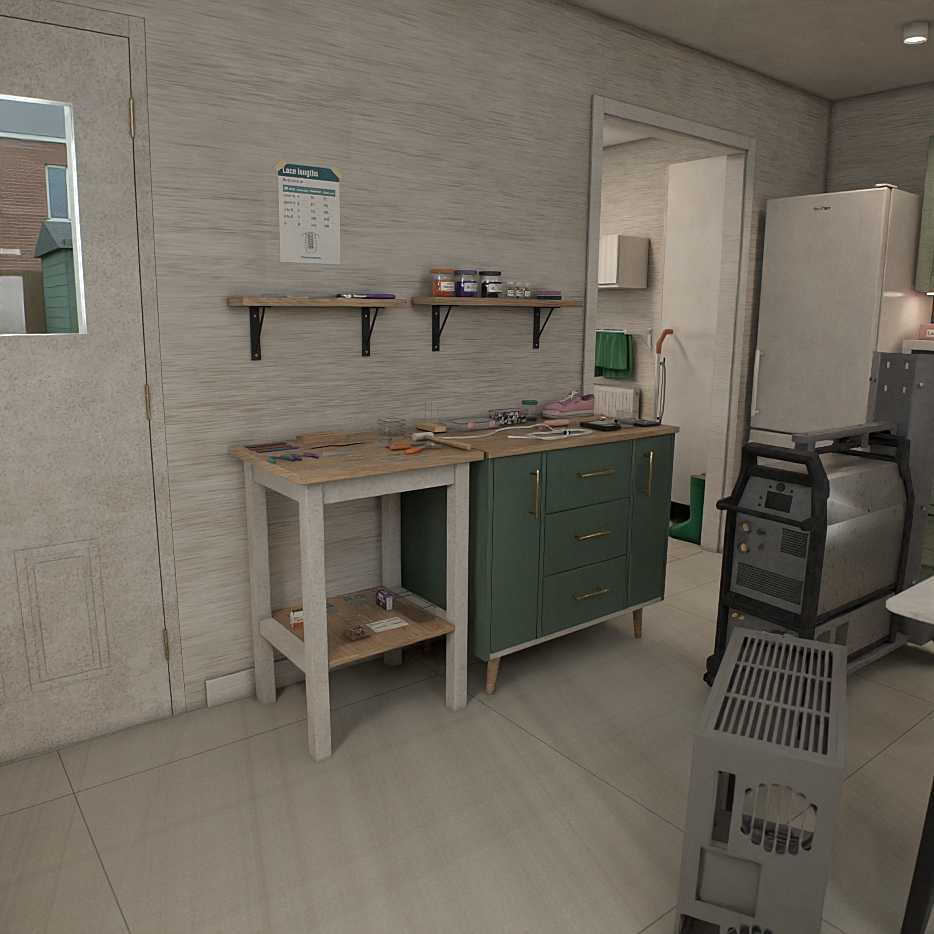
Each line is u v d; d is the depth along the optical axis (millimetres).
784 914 1291
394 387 2661
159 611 2282
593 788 2029
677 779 2068
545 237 2968
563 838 1830
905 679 2635
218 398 2288
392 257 2571
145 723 2310
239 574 2422
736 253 3759
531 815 1916
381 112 2455
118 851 1751
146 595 2250
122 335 2091
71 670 2150
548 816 1912
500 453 2304
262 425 2388
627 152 5223
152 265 2108
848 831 1842
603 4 2854
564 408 2996
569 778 2074
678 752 2199
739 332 3838
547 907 1608
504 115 2753
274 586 2504
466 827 1868
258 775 2068
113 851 1750
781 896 1288
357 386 2571
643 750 2210
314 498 1993
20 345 1941
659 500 2837
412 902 1619
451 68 2585
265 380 2369
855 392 3494
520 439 2497
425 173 2594
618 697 2522
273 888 1651
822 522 2184
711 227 4143
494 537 2361
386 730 2309
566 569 2586
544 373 3083
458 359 2809
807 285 3621
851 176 4025
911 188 3788
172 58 2044
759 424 3917
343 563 2652
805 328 3655
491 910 1599
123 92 1985
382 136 2472
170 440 2220
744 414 4009
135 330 2110
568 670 2714
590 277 3133
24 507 2009
